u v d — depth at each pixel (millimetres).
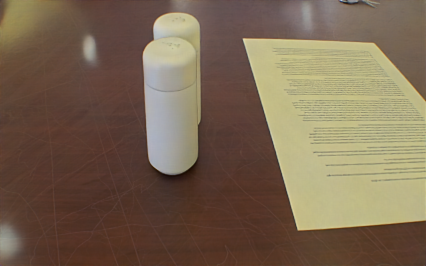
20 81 383
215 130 328
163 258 225
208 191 270
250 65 427
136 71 406
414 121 352
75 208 252
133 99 362
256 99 370
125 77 395
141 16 536
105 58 428
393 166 298
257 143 316
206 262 224
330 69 429
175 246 232
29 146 300
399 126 344
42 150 297
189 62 239
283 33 506
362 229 247
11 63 415
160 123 255
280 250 232
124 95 367
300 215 255
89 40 467
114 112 343
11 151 294
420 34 545
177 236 238
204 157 299
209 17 541
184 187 272
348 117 352
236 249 232
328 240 239
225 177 282
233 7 580
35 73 397
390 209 261
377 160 303
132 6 570
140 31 493
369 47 487
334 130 334
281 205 262
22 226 236
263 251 231
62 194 261
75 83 382
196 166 290
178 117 253
